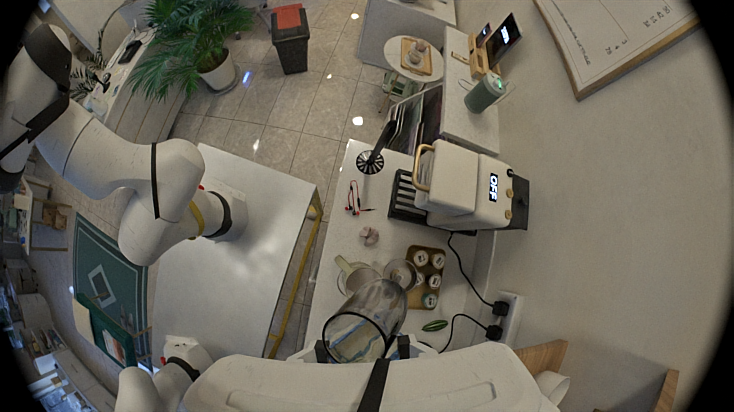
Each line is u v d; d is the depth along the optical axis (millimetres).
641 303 131
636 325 124
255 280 602
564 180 390
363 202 662
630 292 163
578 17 256
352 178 667
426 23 1175
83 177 130
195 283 562
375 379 94
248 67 1588
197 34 783
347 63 1731
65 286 796
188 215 370
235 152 1482
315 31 1742
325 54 1714
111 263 1111
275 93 1592
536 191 486
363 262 624
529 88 532
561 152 405
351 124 1650
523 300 424
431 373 99
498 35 605
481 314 581
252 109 1545
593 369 172
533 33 476
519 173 567
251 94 1560
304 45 1327
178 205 287
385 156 693
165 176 251
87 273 984
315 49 1708
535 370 240
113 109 668
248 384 89
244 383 89
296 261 1454
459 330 642
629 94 181
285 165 1530
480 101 614
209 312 557
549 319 338
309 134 1589
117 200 1213
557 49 382
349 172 668
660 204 129
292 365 114
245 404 74
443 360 108
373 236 614
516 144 594
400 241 663
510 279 511
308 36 1240
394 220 669
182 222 346
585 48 270
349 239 641
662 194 125
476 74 687
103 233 1123
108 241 1132
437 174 399
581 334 240
